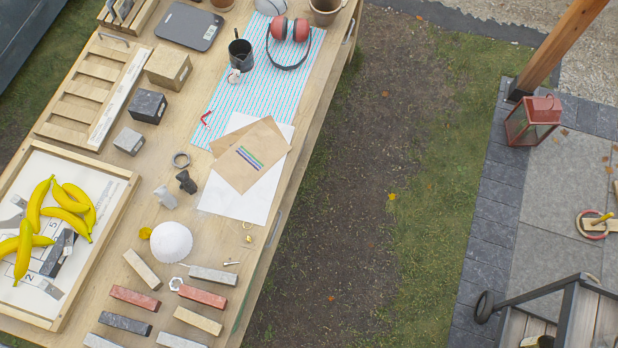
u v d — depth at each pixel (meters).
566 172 2.455
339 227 2.295
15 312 1.257
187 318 1.259
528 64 2.437
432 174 2.421
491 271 2.238
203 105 1.563
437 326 2.127
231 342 1.841
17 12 2.365
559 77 2.695
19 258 1.274
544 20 2.849
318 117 2.250
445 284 2.202
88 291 1.317
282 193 1.450
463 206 2.357
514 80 2.583
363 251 2.252
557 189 2.416
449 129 2.528
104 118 1.504
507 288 2.210
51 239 1.343
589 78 2.694
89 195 1.414
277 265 2.212
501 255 2.270
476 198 2.377
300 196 2.349
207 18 1.683
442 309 2.157
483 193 2.393
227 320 1.299
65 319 1.268
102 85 1.569
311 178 2.389
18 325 1.276
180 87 1.575
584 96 2.648
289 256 2.231
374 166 2.429
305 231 2.281
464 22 2.817
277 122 1.542
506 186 2.412
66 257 1.339
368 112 2.554
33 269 1.323
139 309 1.302
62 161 1.454
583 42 2.792
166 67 1.522
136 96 1.499
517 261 2.261
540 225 2.336
